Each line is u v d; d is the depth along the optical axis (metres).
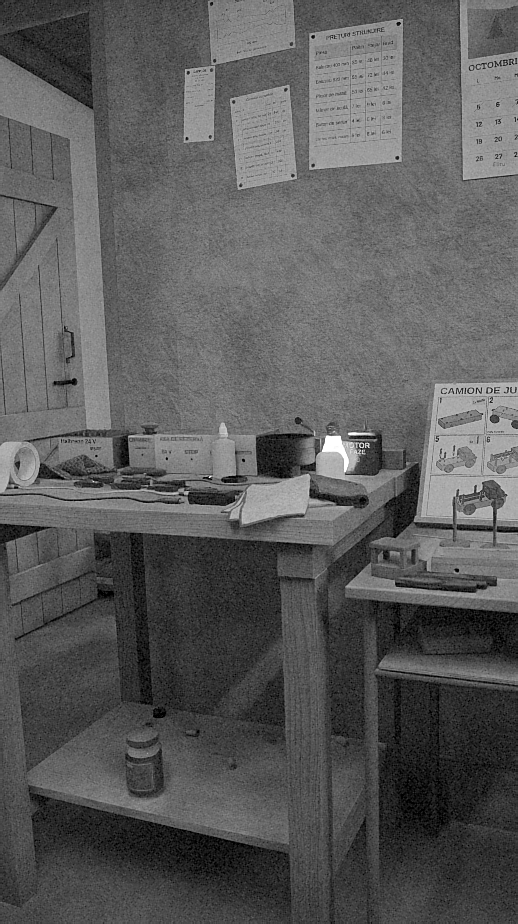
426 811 1.864
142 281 1.973
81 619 3.408
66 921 1.545
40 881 1.671
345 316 1.780
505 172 1.602
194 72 1.842
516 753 1.759
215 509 1.281
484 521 1.473
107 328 2.032
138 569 1.991
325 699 1.283
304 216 1.786
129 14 1.888
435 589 1.138
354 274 1.759
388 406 1.769
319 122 1.741
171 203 1.912
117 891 1.633
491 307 1.653
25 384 3.180
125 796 1.567
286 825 1.450
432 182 1.665
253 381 1.891
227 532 1.242
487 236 1.636
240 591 1.982
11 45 3.167
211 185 1.865
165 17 1.852
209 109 1.839
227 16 1.791
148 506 1.328
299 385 1.846
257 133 1.801
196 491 1.336
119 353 2.027
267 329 1.859
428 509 1.537
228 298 1.887
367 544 1.712
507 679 1.139
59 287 3.354
